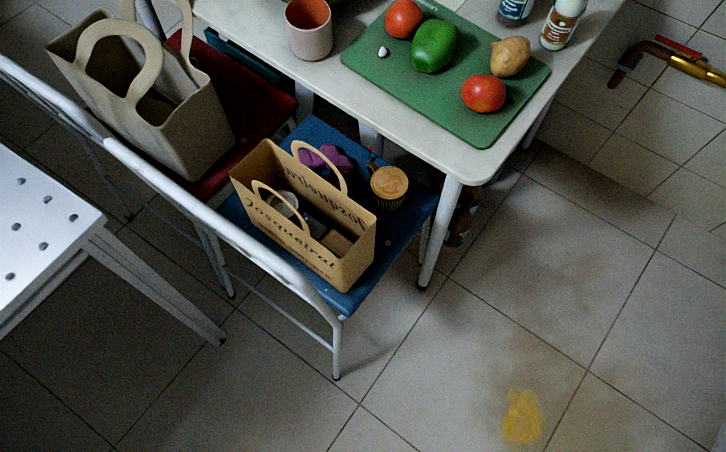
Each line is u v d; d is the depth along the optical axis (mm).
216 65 1334
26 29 1960
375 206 1178
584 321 1542
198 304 1550
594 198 1707
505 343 1513
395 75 942
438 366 1484
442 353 1499
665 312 1557
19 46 1929
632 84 1412
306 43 916
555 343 1515
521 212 1684
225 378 1466
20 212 744
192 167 1146
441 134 903
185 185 1194
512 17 971
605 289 1583
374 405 1440
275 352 1495
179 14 2006
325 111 1837
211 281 1579
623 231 1662
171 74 1186
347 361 1487
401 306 1553
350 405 1440
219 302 1553
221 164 1218
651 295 1577
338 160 1188
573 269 1607
